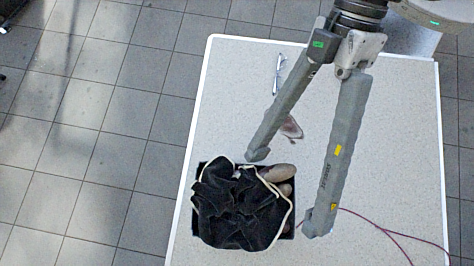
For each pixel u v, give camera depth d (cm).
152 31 162.9
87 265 129.7
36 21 165.9
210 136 70.6
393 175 67.3
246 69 75.5
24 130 147.8
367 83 31.1
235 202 59.8
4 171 142.1
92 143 145.3
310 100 72.8
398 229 64.1
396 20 129.9
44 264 130.1
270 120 46.1
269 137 50.2
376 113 71.6
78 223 134.8
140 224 134.2
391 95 72.8
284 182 63.9
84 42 161.6
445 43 157.9
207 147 69.9
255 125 71.2
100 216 135.5
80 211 136.3
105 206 136.7
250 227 54.9
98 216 135.5
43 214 136.1
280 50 76.9
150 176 140.3
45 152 144.4
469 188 136.4
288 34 161.0
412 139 69.6
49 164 142.7
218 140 70.3
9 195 138.8
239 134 70.7
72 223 134.8
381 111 71.7
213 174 56.9
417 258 62.4
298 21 163.2
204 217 55.0
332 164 35.5
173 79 154.4
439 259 62.2
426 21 103.0
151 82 154.1
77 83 154.7
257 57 76.4
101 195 138.2
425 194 66.0
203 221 55.3
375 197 66.0
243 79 74.7
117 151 144.0
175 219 66.3
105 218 135.2
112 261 130.0
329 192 36.9
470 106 147.6
